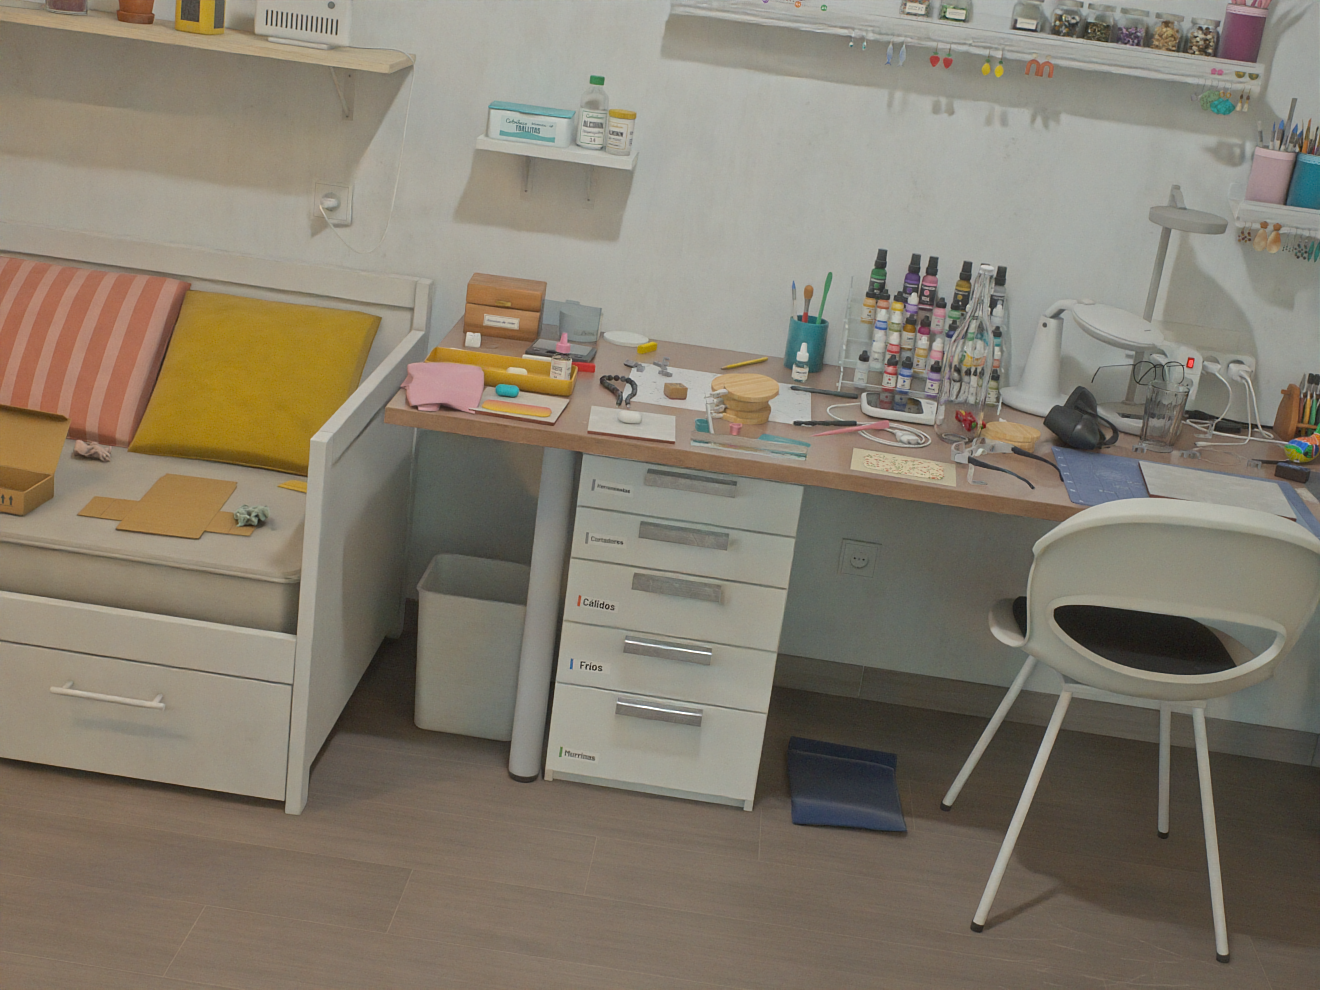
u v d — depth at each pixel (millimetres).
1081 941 3100
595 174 3639
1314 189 3457
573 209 3669
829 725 3794
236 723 3120
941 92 3541
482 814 3251
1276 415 3654
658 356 3593
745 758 3338
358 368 3642
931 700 3931
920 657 3915
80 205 3746
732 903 3072
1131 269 3619
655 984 2816
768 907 3075
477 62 3592
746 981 2856
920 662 3918
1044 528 3802
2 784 3134
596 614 3271
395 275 3710
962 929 3088
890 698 3937
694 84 3573
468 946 2849
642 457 3024
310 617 3042
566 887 3053
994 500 3000
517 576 3628
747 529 3212
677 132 3604
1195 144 3534
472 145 3644
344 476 3145
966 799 3552
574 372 3275
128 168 3713
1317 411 3625
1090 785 3682
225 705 3111
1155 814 3595
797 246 3657
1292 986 3048
